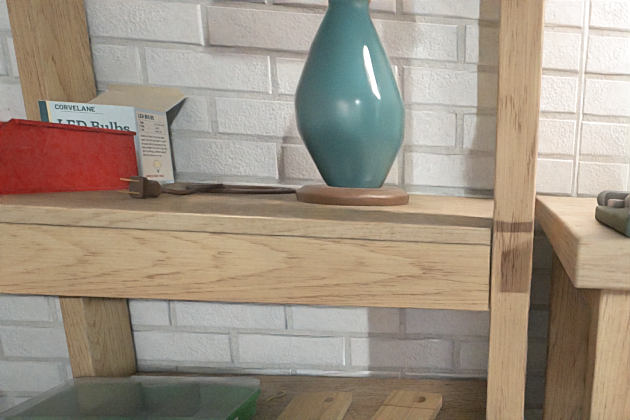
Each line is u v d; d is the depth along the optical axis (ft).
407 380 2.974
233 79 2.621
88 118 2.190
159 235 1.270
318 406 2.482
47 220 1.239
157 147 2.365
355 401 2.674
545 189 2.853
